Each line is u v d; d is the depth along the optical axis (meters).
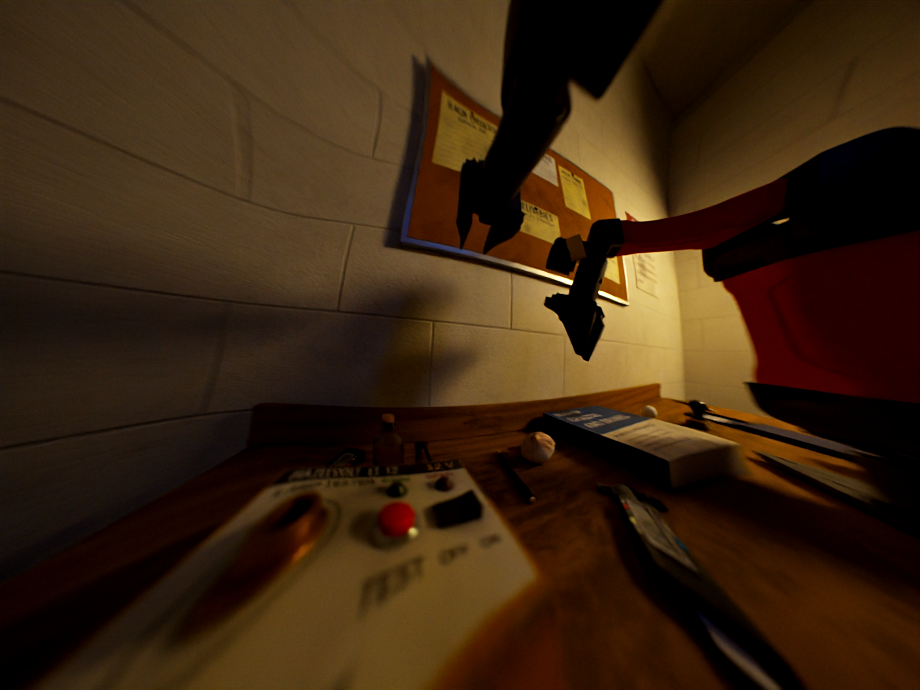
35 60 0.268
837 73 0.859
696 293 0.977
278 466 0.222
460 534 0.103
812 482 0.274
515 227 0.250
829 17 0.915
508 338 0.499
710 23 0.948
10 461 0.237
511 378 0.495
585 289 0.341
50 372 0.242
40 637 0.134
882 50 0.826
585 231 0.640
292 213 0.325
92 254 0.254
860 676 0.132
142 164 0.274
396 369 0.394
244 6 0.336
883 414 0.222
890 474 0.238
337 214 0.359
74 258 0.251
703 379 0.930
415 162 0.415
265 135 0.320
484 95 0.539
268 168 0.315
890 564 0.200
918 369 0.223
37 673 0.124
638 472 0.240
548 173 0.595
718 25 0.957
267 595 0.079
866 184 0.234
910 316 0.229
